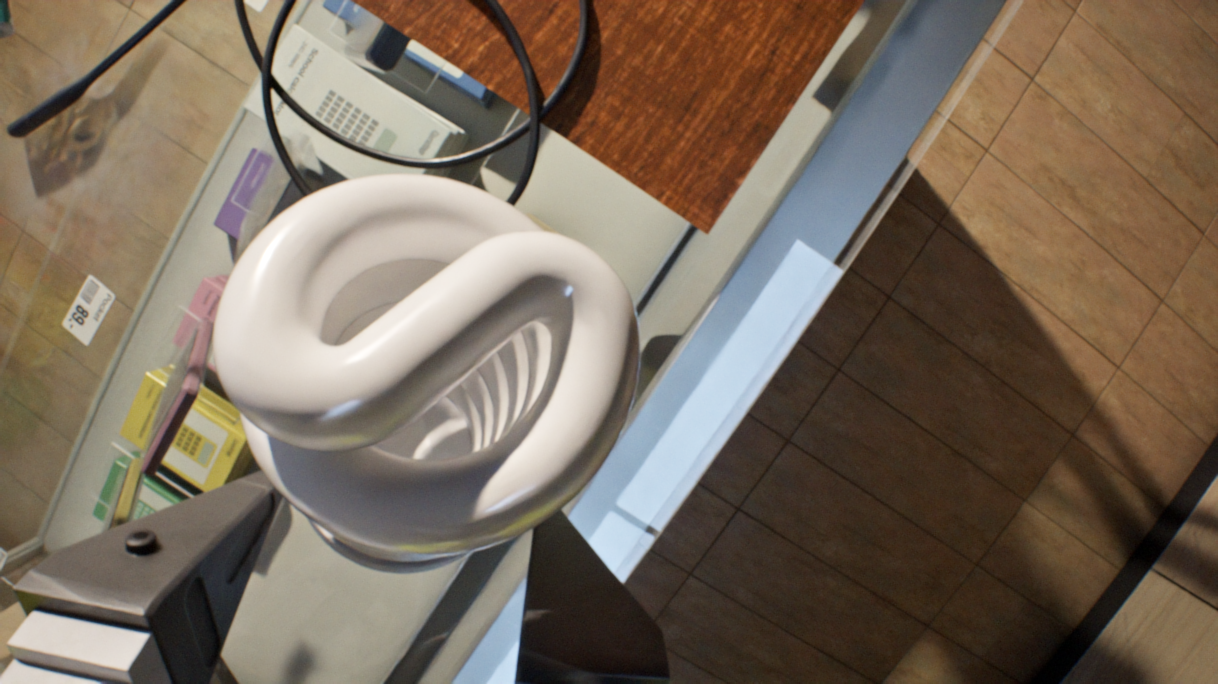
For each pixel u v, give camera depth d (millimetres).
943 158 1181
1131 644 1132
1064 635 1335
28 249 1195
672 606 1312
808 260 274
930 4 258
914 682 1346
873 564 1302
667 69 254
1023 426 1260
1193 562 1109
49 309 1214
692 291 1216
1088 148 1177
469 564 700
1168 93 1160
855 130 272
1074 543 1301
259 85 555
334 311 95
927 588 1312
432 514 79
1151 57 1150
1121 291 1220
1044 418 1258
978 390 1248
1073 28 1143
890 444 1263
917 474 1273
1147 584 1174
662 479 288
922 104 264
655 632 117
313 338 75
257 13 1134
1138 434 1265
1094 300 1222
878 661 1337
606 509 290
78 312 466
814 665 1336
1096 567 1310
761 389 1245
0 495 1275
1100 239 1204
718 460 1266
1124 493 1285
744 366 281
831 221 278
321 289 80
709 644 1326
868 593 1312
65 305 1213
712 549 1294
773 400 1248
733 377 281
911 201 1193
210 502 135
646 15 251
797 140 1176
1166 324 1230
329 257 81
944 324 1228
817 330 1228
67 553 108
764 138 258
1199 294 1221
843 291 1218
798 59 253
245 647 717
